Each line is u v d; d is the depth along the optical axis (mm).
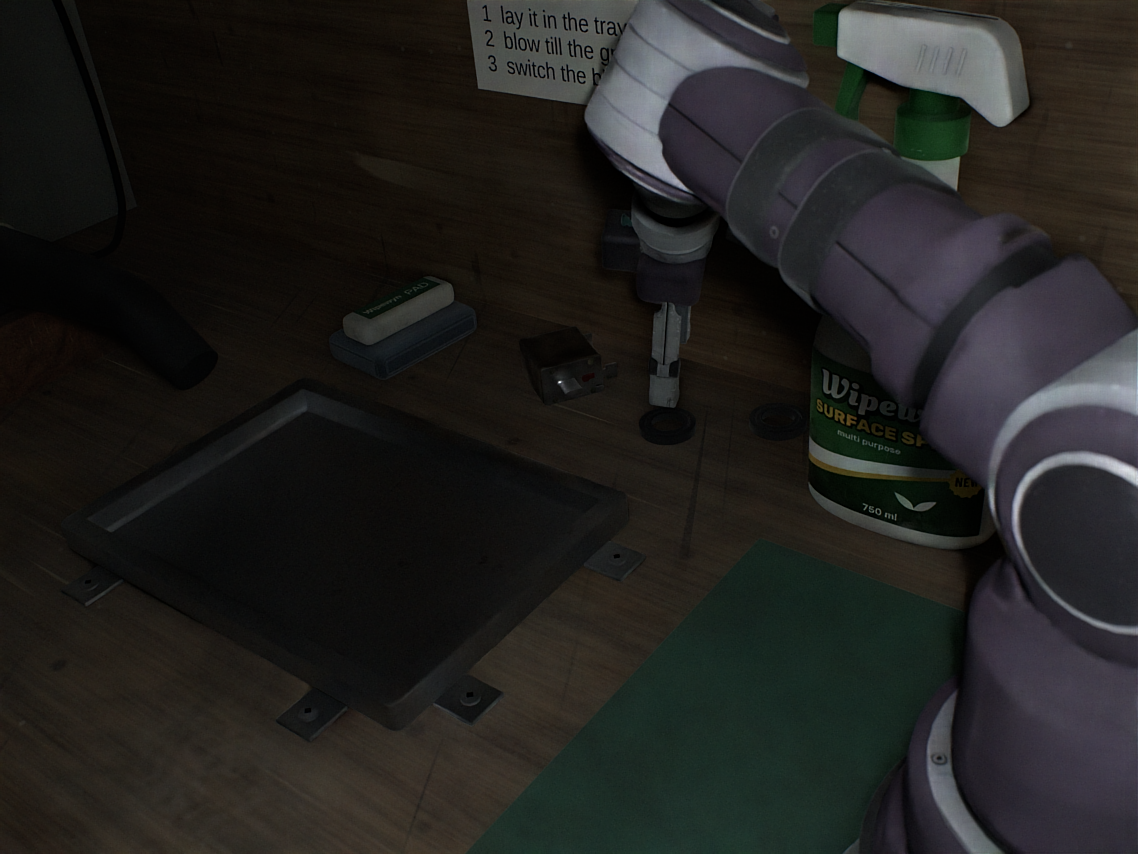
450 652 588
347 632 631
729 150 335
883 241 295
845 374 629
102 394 882
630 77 360
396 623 634
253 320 967
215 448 777
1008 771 297
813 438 674
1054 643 284
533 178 860
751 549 663
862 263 299
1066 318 278
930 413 291
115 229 1108
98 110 1085
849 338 621
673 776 533
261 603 657
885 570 645
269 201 1070
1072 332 277
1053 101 613
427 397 841
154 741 582
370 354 856
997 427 277
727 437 767
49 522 747
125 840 532
